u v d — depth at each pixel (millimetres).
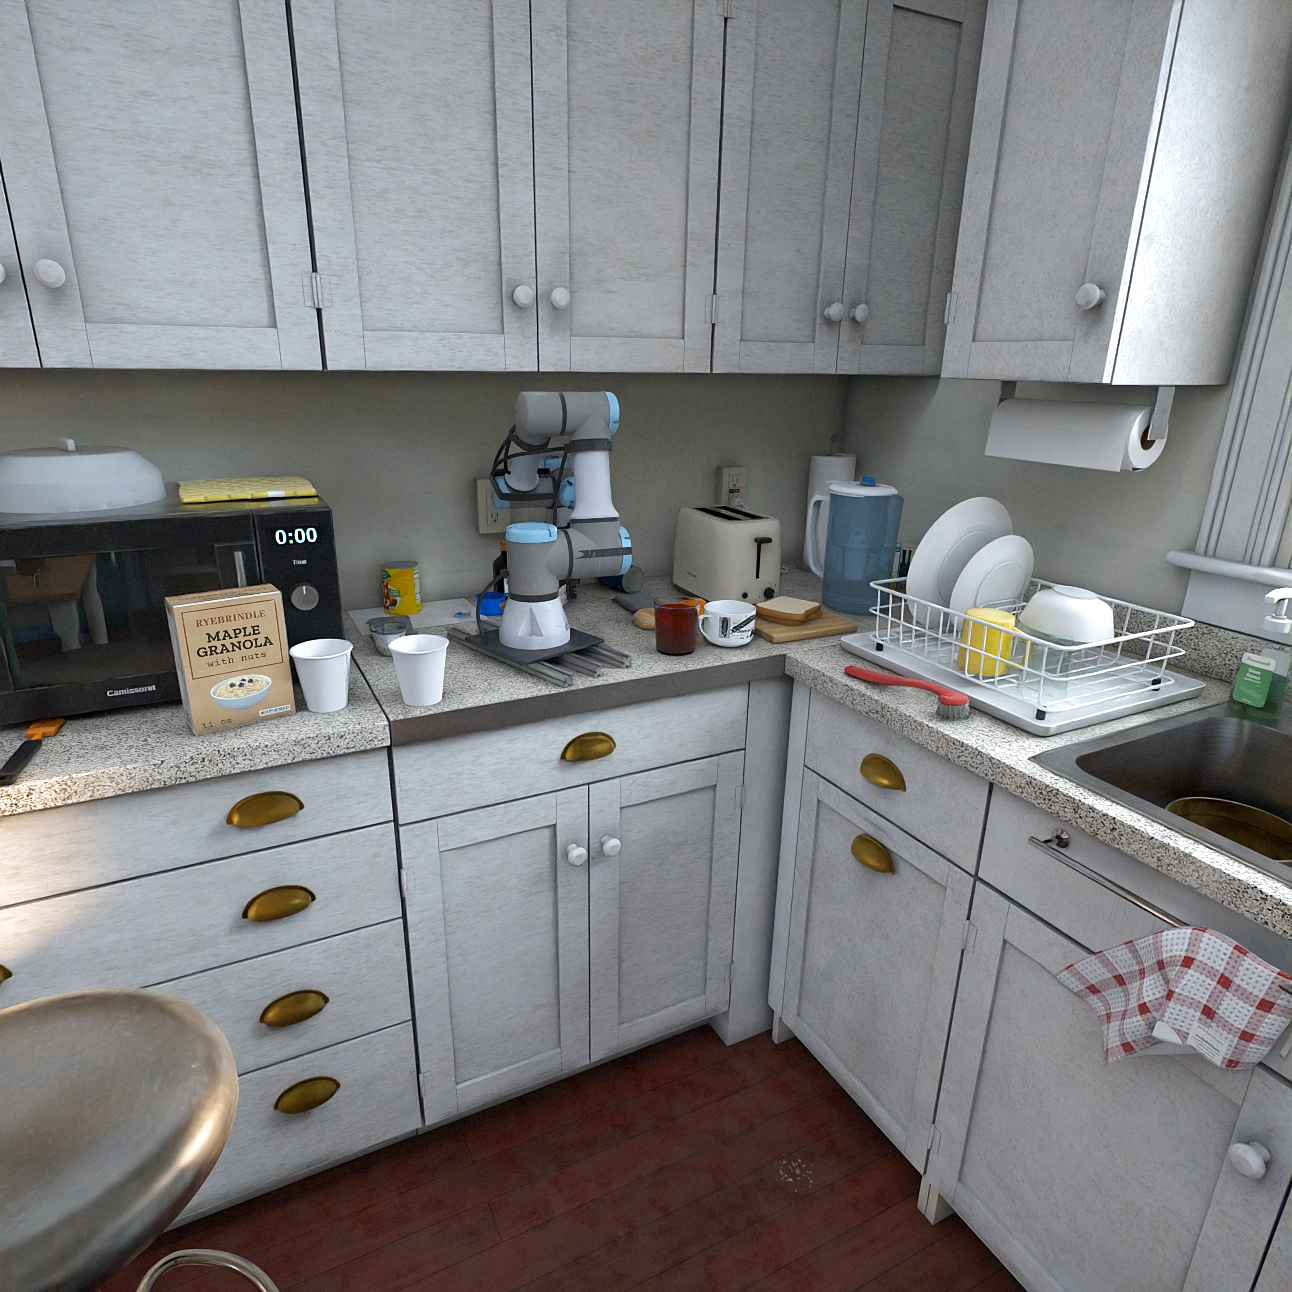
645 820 1561
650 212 1505
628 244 1504
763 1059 1818
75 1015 830
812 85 1573
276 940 1290
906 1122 1478
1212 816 1293
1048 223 1307
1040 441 1493
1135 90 1158
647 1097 1720
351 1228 1453
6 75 1067
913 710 1310
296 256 1270
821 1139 1633
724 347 1643
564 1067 1643
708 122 1496
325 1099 1388
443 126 1314
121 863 1152
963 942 1280
